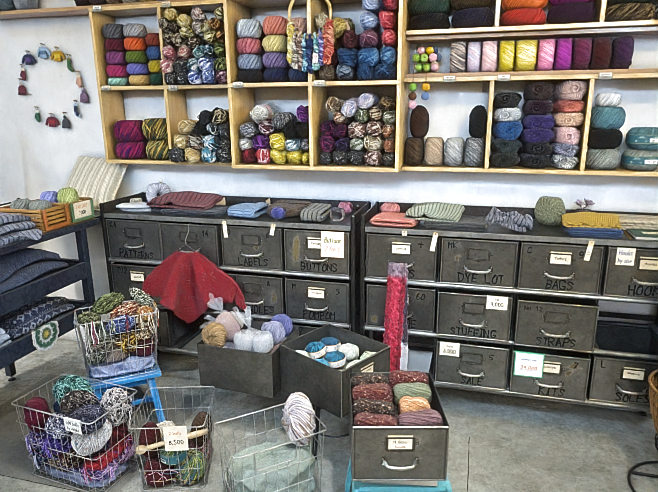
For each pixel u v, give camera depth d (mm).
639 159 2370
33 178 3493
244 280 2799
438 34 2479
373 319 2669
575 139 2416
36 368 3360
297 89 2880
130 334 2601
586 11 2273
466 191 2780
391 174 2862
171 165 3200
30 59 3246
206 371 2557
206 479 2347
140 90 3128
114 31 2900
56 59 3198
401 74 2447
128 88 2925
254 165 2736
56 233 2620
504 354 2518
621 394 2436
